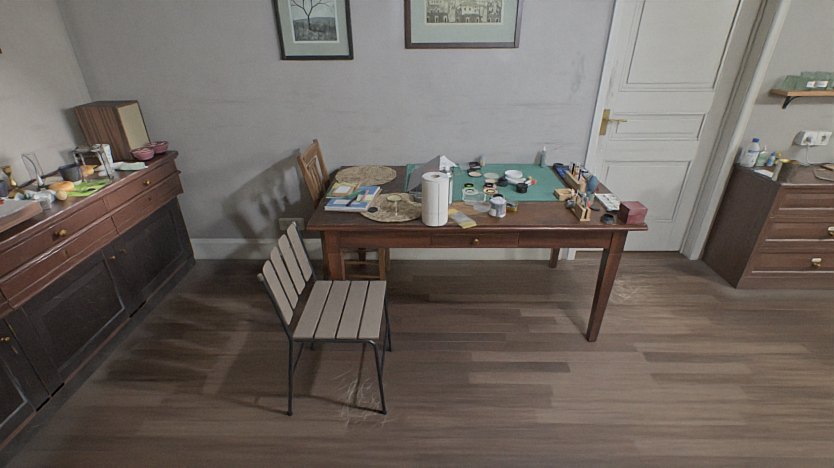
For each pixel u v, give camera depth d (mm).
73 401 1902
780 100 2484
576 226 1869
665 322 2375
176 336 2293
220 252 3014
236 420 1806
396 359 2127
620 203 1908
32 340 1729
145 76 2469
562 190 2174
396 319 2413
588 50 2371
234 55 2408
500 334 2292
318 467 1613
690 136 2713
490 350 2182
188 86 2492
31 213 1674
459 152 2659
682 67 2512
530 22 2308
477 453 1662
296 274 1796
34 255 1682
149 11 2308
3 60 2005
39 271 1703
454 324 2370
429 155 2671
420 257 3011
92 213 1977
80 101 2455
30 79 2143
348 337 1631
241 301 2577
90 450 1683
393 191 2248
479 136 2610
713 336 2268
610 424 1778
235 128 2607
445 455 1655
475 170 2530
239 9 2297
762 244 2505
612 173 2831
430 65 2419
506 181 2286
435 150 2655
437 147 2646
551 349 2186
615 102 2608
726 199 2744
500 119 2559
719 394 1916
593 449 1674
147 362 2118
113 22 2336
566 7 2272
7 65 2024
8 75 2029
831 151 2624
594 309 2143
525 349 2187
